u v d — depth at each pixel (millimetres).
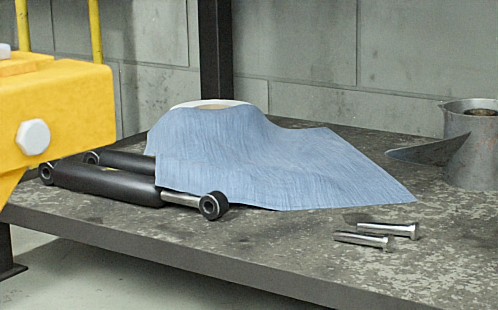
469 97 1734
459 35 1716
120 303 1433
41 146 609
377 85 1834
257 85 1993
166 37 2099
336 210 1382
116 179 1422
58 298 1454
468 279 1139
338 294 1142
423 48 1762
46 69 645
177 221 1352
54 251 1639
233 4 1977
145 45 2139
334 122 1908
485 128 1424
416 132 1811
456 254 1214
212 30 1917
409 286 1123
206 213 1344
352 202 1409
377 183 1493
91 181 1446
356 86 1864
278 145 1712
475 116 1420
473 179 1450
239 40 1990
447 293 1102
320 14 1867
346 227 1315
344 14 1837
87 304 1432
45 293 1473
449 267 1174
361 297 1124
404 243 1253
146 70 2155
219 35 1917
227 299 1438
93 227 1355
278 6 1917
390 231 1270
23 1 1858
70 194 1478
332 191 1434
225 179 1411
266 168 1525
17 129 604
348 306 1138
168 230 1318
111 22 2180
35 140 605
